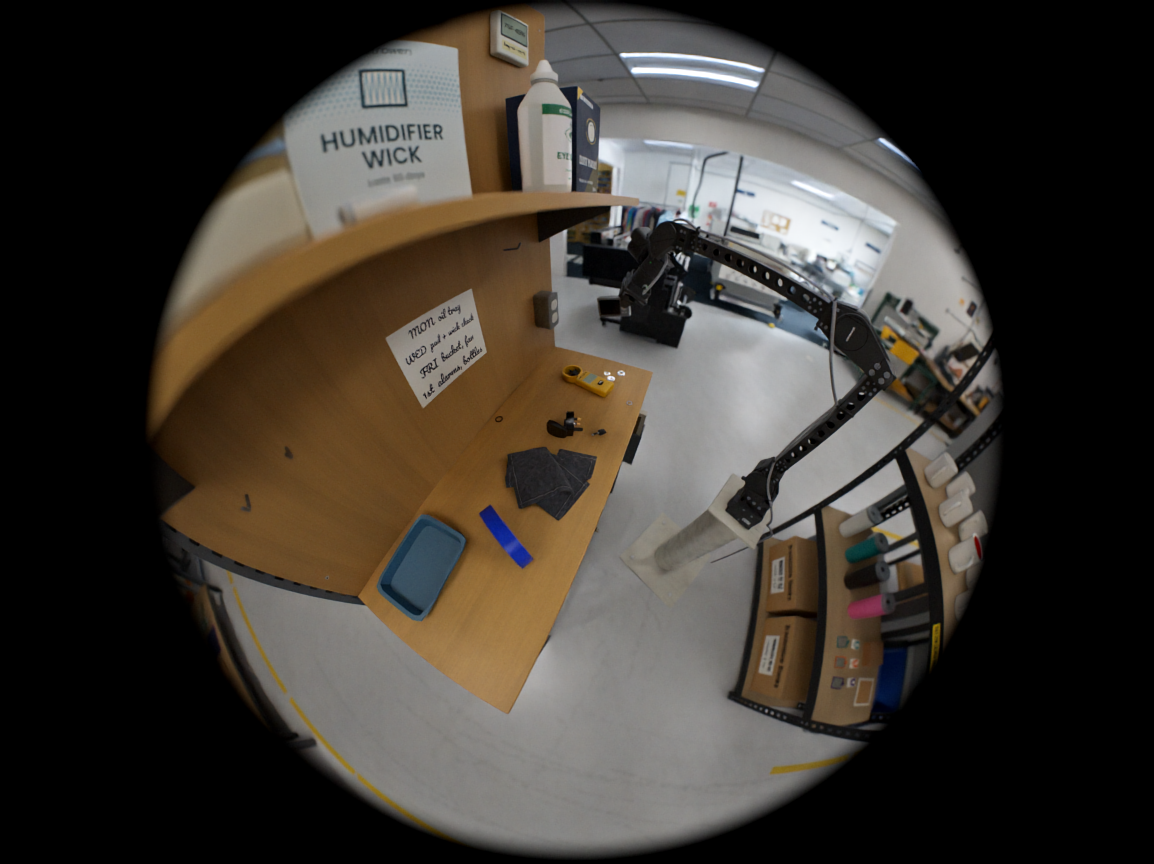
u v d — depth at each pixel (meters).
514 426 0.615
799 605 0.725
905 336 1.552
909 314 1.481
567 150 0.221
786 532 1.234
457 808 0.336
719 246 0.366
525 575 0.395
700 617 0.990
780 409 1.947
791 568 0.862
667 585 1.098
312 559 0.247
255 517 0.165
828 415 0.338
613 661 0.886
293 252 0.052
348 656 0.754
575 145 0.274
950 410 1.829
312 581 0.245
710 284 4.261
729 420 1.844
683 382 2.138
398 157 0.133
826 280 3.355
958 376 1.242
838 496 0.703
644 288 0.536
